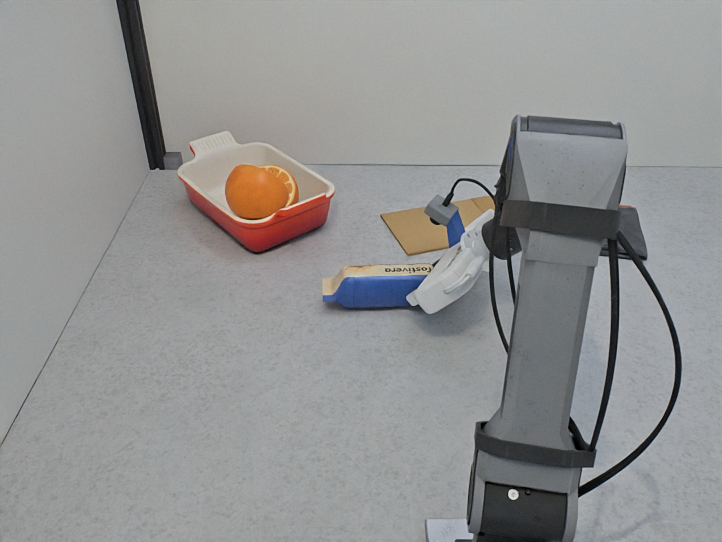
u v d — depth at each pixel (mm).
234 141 1220
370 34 1179
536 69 1217
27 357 821
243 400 819
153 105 1229
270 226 1036
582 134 497
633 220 1146
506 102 1255
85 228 996
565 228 467
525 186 485
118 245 1092
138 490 713
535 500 522
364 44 1190
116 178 1124
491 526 529
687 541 670
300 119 1274
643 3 1149
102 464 740
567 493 522
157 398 820
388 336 917
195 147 1182
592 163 483
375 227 1143
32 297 833
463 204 1197
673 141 1303
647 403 821
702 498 711
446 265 874
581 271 476
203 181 1197
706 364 877
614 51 1198
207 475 730
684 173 1313
